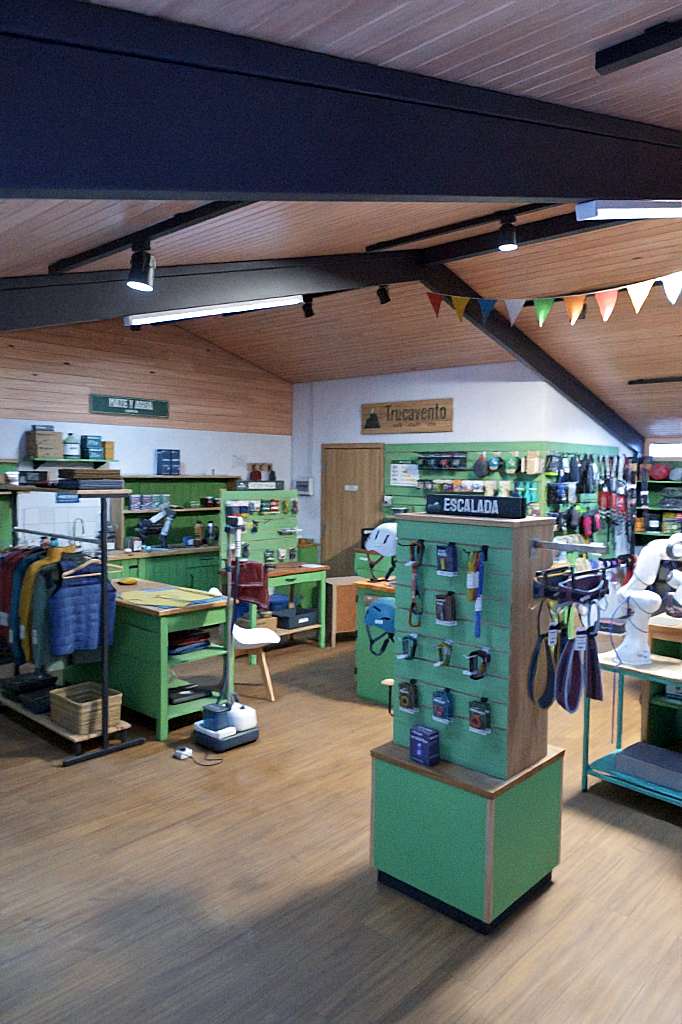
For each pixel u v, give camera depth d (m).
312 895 3.017
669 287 4.375
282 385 9.391
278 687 5.882
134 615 4.880
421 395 8.115
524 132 1.739
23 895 2.990
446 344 7.235
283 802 3.855
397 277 5.260
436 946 2.704
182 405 8.278
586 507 7.901
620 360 6.814
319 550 9.284
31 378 6.995
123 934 2.749
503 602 2.781
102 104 0.949
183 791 3.970
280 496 7.267
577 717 5.257
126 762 4.349
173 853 3.331
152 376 7.973
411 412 8.187
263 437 9.196
